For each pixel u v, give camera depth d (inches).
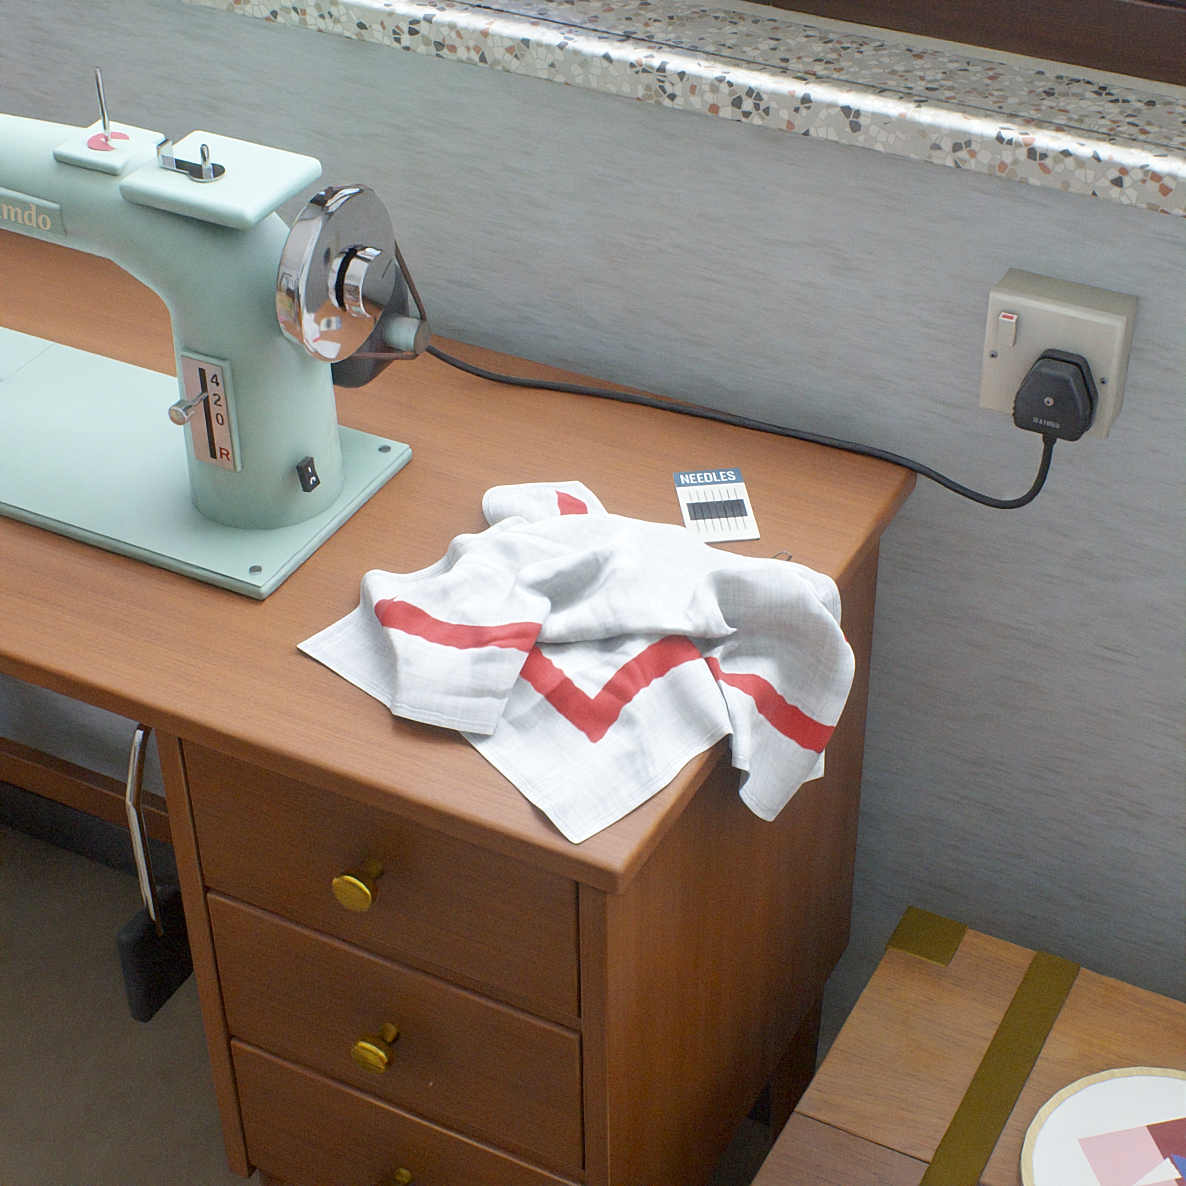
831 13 60.09
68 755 88.81
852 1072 60.15
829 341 61.20
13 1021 84.97
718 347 63.06
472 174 63.80
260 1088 61.36
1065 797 66.08
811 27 59.21
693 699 51.55
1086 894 67.76
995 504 59.14
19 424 61.52
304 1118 61.14
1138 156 53.16
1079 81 56.43
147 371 63.61
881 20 59.52
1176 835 64.91
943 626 64.73
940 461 61.65
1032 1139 57.87
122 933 60.69
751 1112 80.63
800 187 58.99
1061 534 61.09
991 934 70.52
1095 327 55.44
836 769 64.39
